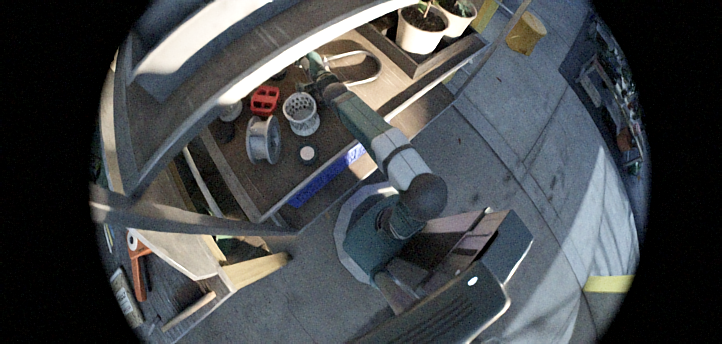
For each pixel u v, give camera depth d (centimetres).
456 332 22.2
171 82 20.5
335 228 117.5
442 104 141.8
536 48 203.0
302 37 23.9
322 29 24.4
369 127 49.0
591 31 254.2
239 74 23.2
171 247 35.9
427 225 89.4
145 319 38.6
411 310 25.4
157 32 22.4
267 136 59.1
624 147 179.3
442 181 44.5
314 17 26.2
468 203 148.8
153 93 18.9
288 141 73.6
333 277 129.8
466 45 92.8
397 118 135.8
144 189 19.3
